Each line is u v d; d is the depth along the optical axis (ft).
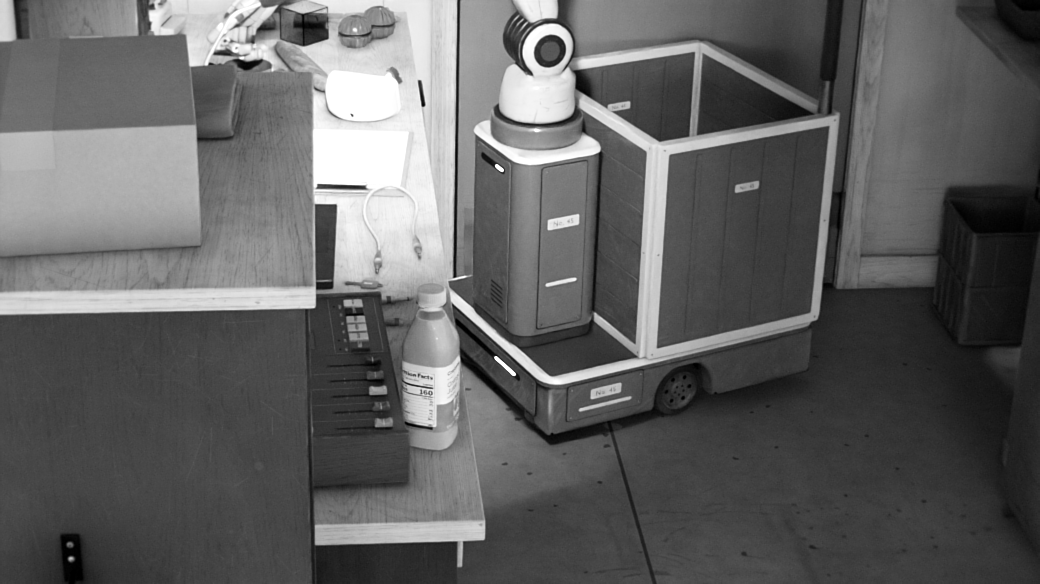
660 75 15.119
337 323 9.449
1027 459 12.522
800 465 13.718
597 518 13.029
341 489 8.578
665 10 15.180
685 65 15.196
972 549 12.781
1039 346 12.278
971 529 13.003
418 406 8.812
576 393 13.655
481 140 13.776
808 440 14.041
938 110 15.773
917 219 16.189
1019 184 16.138
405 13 14.808
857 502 13.285
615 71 14.900
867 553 12.713
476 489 8.607
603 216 13.963
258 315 5.629
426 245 10.953
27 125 5.607
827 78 13.644
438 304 8.650
